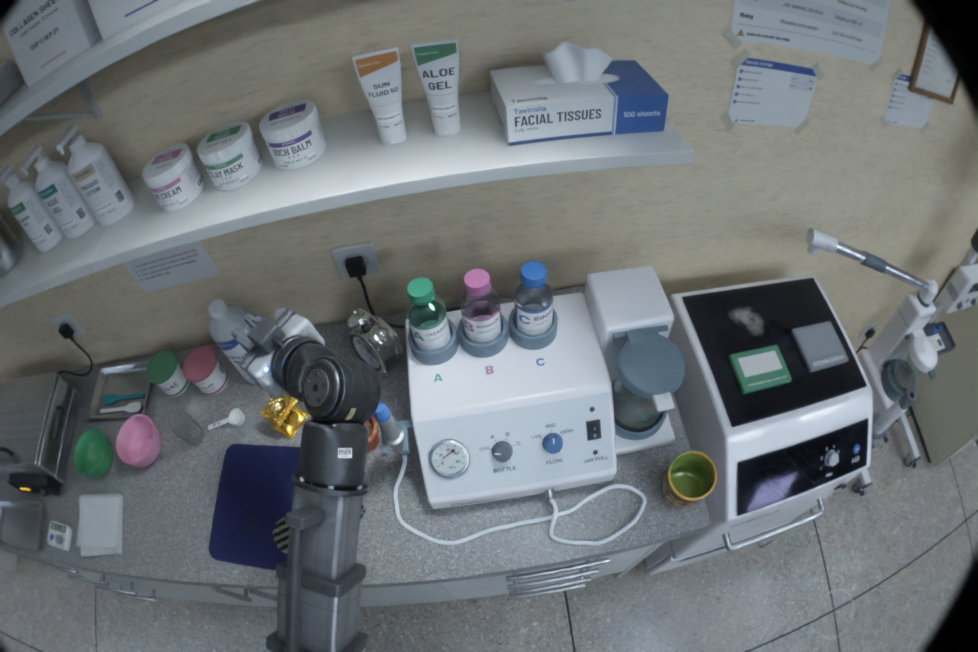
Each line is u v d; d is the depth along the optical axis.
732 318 1.013
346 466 0.501
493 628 1.488
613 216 0.995
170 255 0.922
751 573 1.452
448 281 1.104
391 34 0.645
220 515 0.898
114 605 1.544
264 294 1.064
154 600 1.235
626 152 0.618
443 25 0.643
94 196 0.626
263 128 0.622
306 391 0.515
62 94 0.569
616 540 0.812
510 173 0.627
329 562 0.486
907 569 1.257
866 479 1.449
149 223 0.656
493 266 1.081
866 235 1.092
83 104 0.602
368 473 0.934
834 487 0.941
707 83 0.740
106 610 1.526
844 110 0.760
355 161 0.660
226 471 0.954
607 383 0.808
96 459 0.987
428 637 1.487
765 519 1.013
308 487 0.487
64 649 1.377
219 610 1.559
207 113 0.693
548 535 0.834
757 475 0.867
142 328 1.093
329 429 0.499
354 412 0.515
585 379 0.816
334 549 0.487
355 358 1.087
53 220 0.663
